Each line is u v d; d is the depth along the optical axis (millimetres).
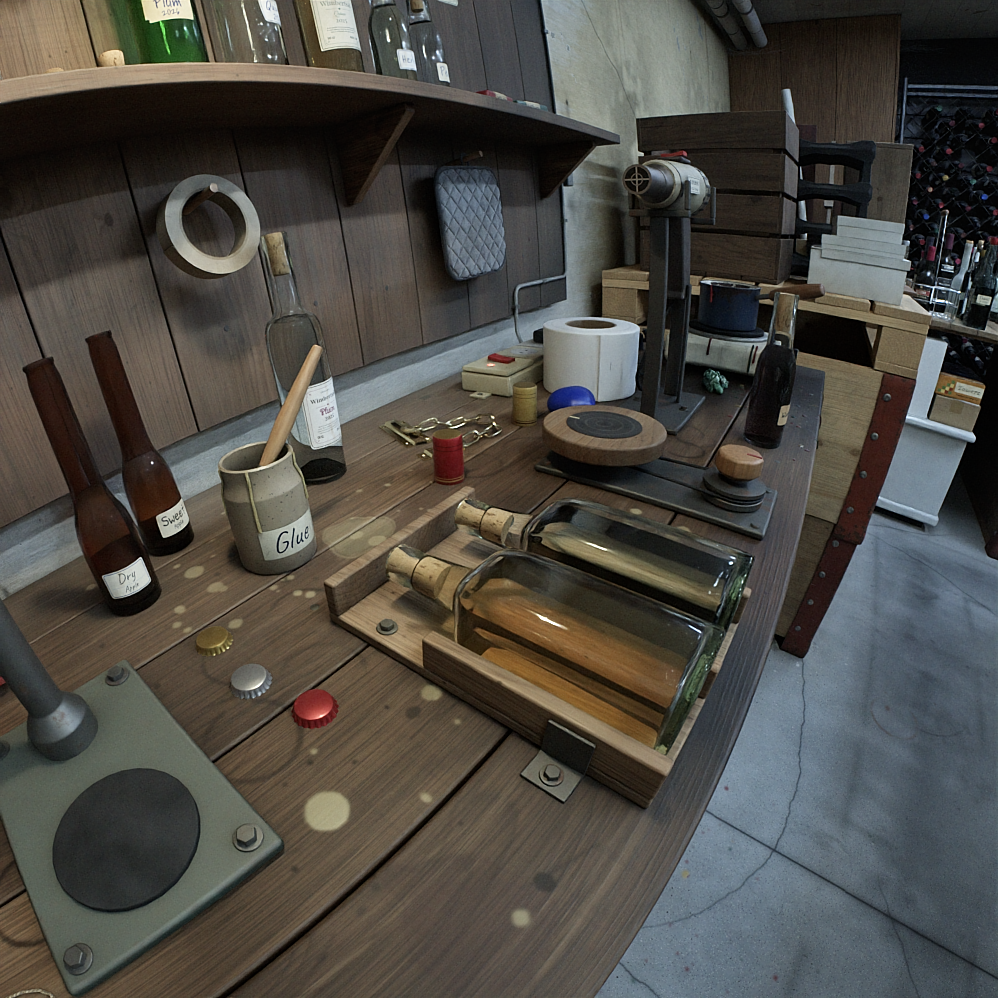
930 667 895
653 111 1130
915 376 615
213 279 540
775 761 911
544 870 216
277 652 389
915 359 602
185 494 672
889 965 482
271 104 405
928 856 580
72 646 446
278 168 525
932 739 754
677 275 513
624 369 650
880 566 1246
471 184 667
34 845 271
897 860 612
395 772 285
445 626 361
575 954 180
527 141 729
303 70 353
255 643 403
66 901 239
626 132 1055
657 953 702
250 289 573
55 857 259
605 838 220
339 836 259
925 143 1123
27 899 251
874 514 1460
